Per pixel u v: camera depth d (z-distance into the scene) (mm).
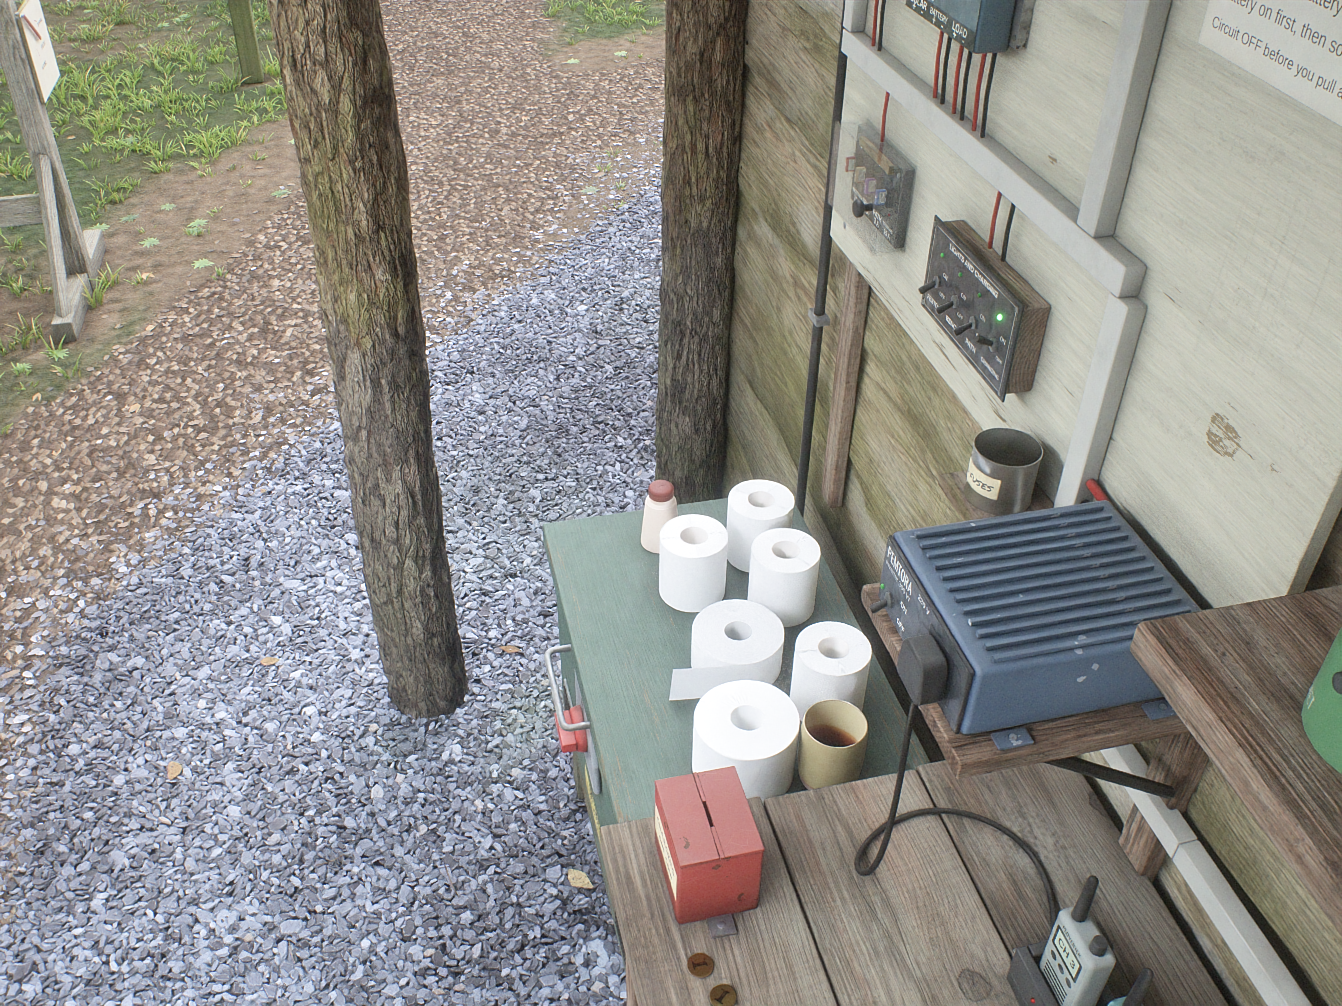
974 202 1277
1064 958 989
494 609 2650
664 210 2305
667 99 2178
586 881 2096
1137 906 1137
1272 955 981
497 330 3620
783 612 1705
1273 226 839
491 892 2077
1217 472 940
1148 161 970
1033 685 913
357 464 2022
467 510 2962
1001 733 939
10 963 1949
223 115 5033
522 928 2025
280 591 2686
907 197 1429
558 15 6223
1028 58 1128
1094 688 935
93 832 2163
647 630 1717
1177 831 1081
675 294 2393
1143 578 968
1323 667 697
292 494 2983
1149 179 973
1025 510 1187
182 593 2679
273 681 2464
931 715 964
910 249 1455
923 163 1385
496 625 2619
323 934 2015
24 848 2133
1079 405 1128
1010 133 1181
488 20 6144
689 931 1113
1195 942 1130
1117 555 998
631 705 1603
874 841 1196
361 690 2455
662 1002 1057
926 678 920
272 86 5324
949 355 1390
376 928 2020
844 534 1969
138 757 2307
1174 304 964
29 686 2443
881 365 1706
